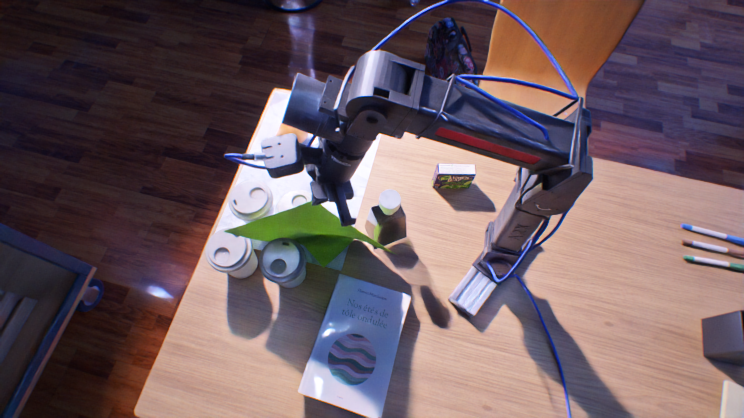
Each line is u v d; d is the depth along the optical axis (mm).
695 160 1900
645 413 801
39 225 1729
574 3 1249
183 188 1806
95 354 1534
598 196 983
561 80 1450
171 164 1851
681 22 2238
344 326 817
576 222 956
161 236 1718
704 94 2049
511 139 444
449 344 846
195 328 851
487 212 962
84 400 1473
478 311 873
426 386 814
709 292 896
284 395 804
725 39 2195
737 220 964
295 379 815
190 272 1660
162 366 821
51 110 1955
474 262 877
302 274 844
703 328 858
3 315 1304
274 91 1089
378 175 996
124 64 2069
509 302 881
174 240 1712
